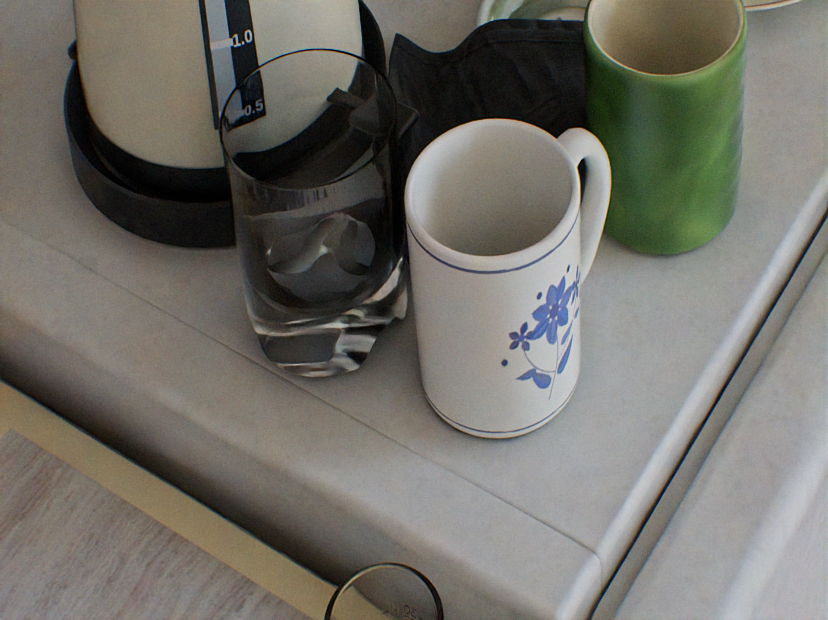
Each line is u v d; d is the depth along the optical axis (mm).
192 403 921
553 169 885
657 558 846
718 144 929
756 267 950
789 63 1049
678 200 938
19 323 978
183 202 991
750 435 886
